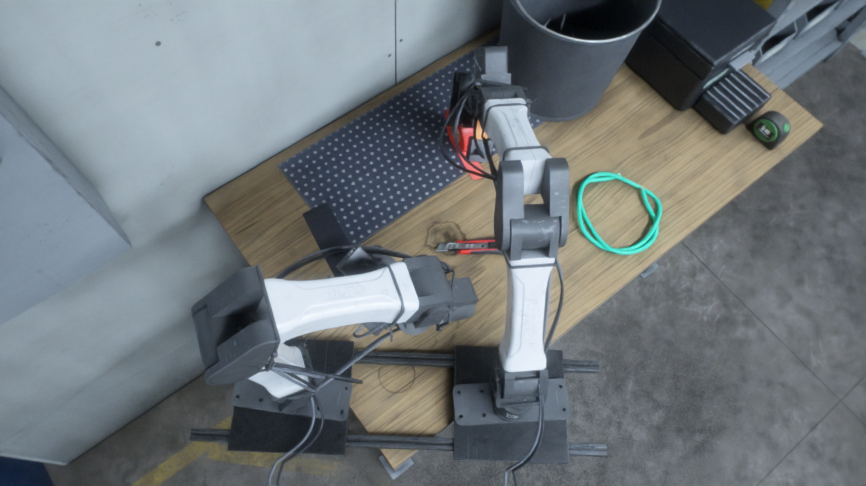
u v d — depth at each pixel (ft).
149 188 3.645
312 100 3.995
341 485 6.020
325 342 3.569
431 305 2.441
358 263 2.715
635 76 4.574
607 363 6.627
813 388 6.608
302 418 3.390
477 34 4.672
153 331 5.023
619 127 4.380
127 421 6.087
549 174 2.613
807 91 8.261
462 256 3.922
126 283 4.251
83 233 2.911
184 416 6.223
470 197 4.099
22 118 2.515
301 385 2.668
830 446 6.366
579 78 3.876
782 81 7.813
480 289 3.835
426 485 6.052
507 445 3.377
